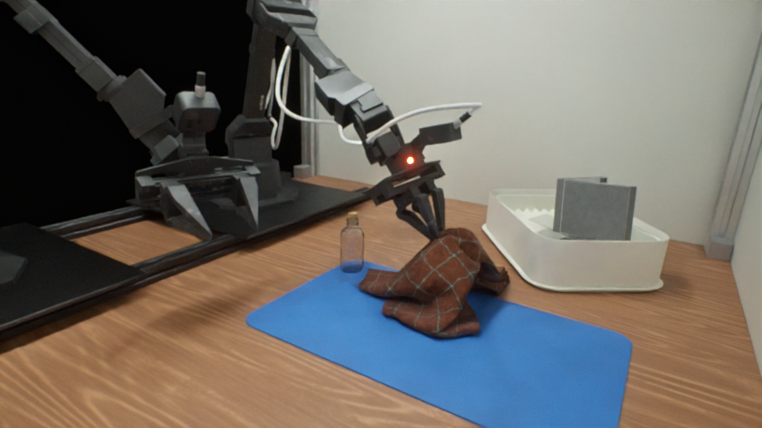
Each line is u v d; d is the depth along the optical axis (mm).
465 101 1162
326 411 462
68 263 688
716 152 917
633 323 650
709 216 950
